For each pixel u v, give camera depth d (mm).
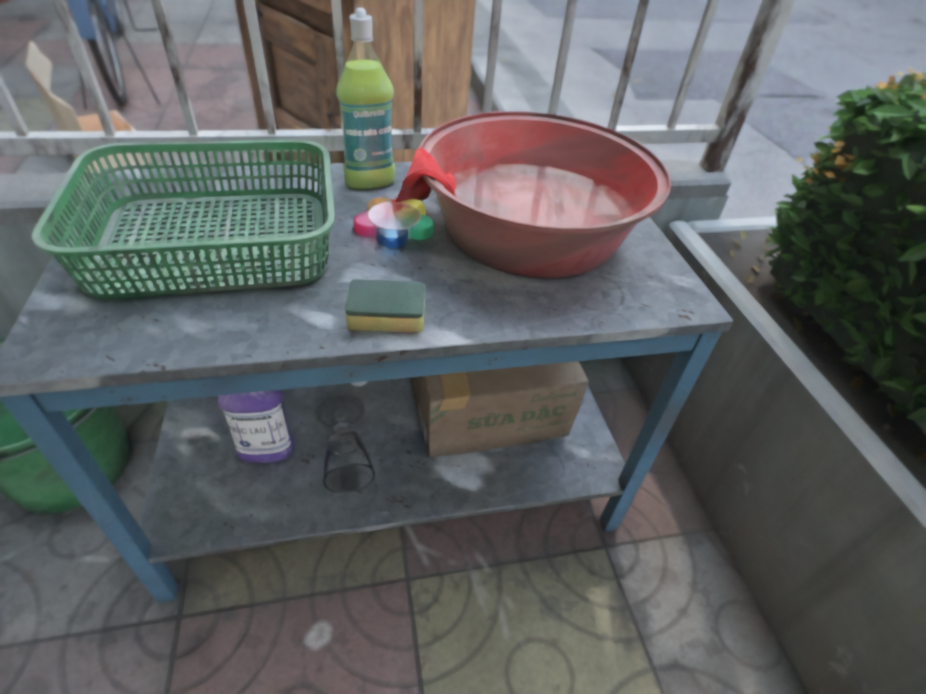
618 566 1099
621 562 1105
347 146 885
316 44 1540
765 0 1048
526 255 740
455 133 877
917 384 805
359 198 914
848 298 903
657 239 885
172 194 864
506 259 759
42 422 644
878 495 797
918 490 767
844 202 895
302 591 1024
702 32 1050
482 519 1151
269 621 983
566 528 1150
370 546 1094
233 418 942
